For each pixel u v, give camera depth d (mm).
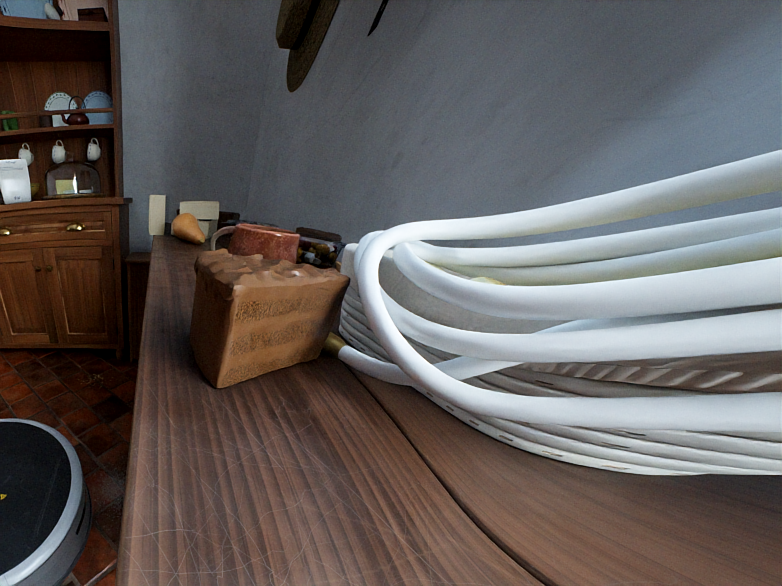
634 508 100
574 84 297
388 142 484
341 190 651
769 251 112
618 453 108
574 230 276
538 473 112
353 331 212
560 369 101
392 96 478
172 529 96
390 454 123
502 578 76
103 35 885
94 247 1246
